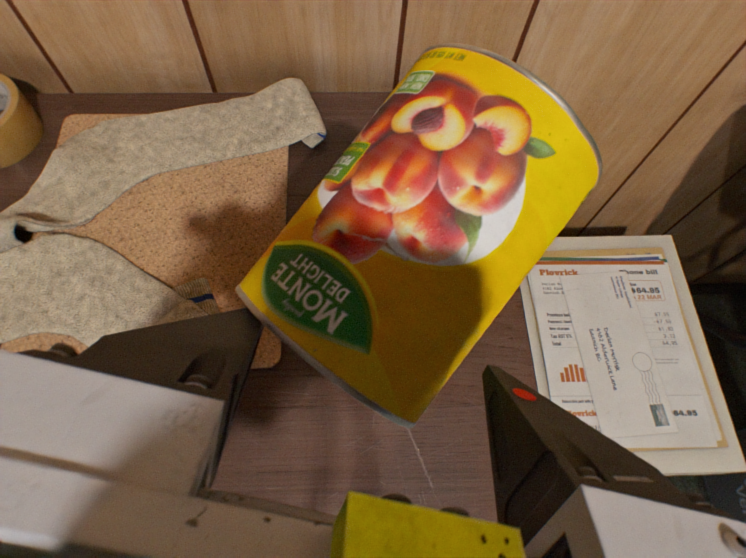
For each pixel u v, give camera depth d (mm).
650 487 115
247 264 503
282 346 474
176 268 500
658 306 754
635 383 704
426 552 71
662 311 751
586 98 660
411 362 140
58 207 517
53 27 539
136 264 501
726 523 107
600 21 552
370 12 533
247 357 125
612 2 531
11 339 463
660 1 532
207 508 78
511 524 128
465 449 439
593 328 736
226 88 625
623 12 543
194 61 586
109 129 560
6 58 574
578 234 1013
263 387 458
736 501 1021
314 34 557
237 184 543
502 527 78
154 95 597
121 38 554
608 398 694
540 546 112
